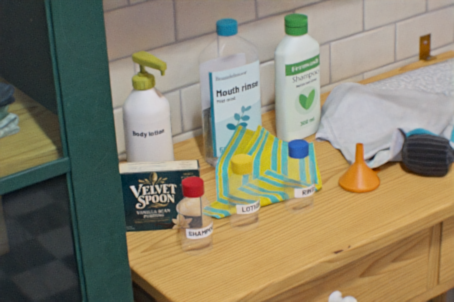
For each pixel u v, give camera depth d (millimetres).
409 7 1921
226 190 1560
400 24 1923
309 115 1692
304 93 1669
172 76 1672
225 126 1593
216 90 1564
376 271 1495
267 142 1654
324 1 1802
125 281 1290
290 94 1656
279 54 1635
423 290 1573
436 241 1554
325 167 1612
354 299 1439
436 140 1550
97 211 1230
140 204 1448
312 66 1662
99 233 1243
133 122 1491
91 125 1185
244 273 1362
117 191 1237
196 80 1701
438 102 1717
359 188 1531
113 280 1279
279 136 1699
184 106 1705
